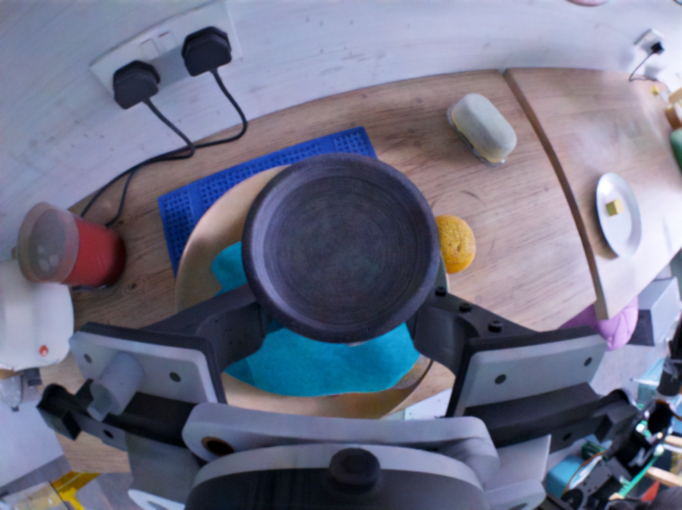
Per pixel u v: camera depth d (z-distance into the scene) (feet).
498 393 0.208
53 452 2.511
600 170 1.479
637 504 0.603
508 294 1.339
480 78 1.496
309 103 1.412
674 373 0.831
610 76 1.645
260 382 1.010
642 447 0.937
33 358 0.883
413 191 0.399
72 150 0.950
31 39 0.382
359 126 1.396
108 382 0.164
